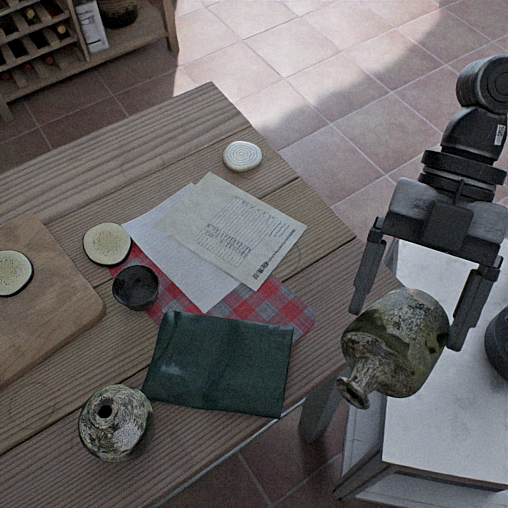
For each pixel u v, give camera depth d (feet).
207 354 2.202
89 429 1.764
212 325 2.280
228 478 4.509
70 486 1.922
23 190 2.737
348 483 3.570
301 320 2.301
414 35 8.131
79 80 7.530
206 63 7.741
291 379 2.157
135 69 7.665
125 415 1.776
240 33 8.159
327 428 4.748
